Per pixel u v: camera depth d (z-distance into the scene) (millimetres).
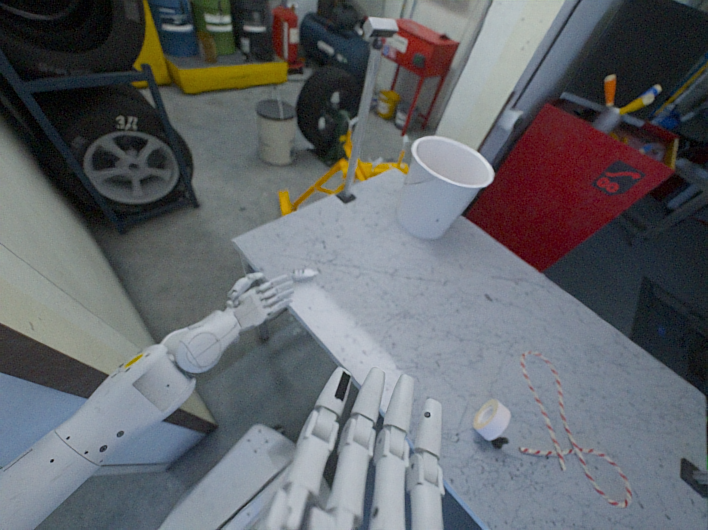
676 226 3298
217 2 2592
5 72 928
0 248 381
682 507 607
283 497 91
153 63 2547
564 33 881
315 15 3403
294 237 854
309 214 931
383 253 893
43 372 360
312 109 2092
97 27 1151
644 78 1023
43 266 609
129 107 1304
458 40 2783
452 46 2640
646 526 569
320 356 1430
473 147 1075
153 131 1405
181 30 2548
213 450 1105
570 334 851
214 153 2264
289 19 3111
